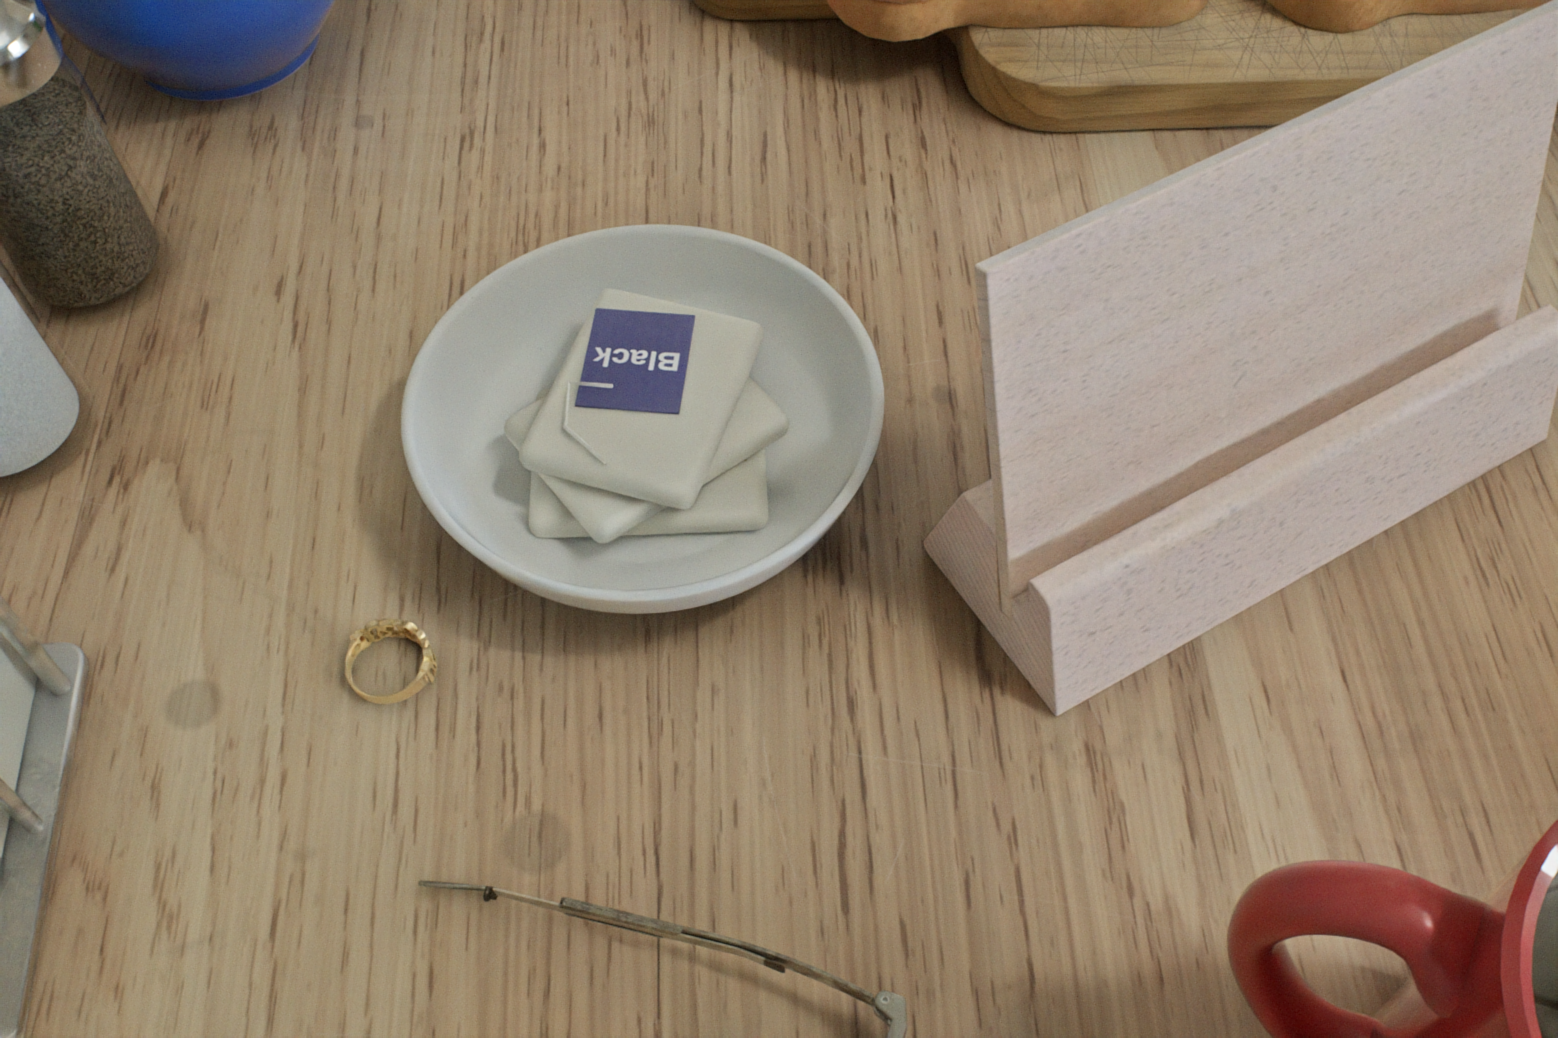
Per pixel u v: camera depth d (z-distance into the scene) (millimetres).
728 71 456
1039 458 309
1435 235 335
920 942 307
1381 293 337
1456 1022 221
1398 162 316
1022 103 432
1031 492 314
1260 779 326
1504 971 207
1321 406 348
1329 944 306
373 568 358
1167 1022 298
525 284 375
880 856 317
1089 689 335
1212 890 313
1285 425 345
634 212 423
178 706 338
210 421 383
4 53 340
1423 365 359
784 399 373
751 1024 298
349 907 312
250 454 377
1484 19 439
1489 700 337
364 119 445
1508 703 336
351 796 326
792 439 367
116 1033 298
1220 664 342
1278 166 299
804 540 325
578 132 442
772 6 463
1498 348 350
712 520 348
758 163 434
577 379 352
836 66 457
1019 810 323
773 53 460
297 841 320
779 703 337
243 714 337
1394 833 319
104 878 316
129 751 332
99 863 318
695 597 321
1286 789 325
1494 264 352
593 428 344
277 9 419
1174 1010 299
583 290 383
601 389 349
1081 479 319
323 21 445
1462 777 326
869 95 450
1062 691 331
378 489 371
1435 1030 230
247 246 417
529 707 337
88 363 394
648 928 298
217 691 340
